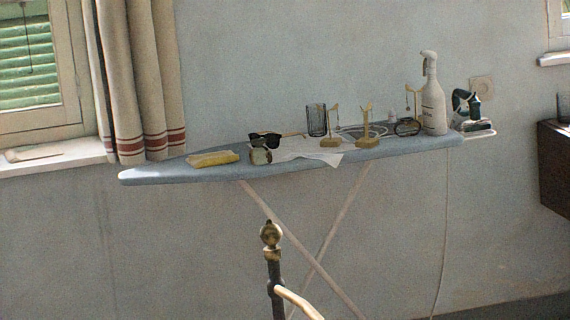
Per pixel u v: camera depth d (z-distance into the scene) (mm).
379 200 4319
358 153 3798
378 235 4347
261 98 4141
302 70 4153
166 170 3822
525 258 4499
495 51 4297
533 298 4534
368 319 4408
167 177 3766
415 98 4034
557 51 4416
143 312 4209
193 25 4035
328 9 4128
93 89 4238
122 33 3812
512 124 4372
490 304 4507
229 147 4027
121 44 3812
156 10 3859
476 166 4376
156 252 4174
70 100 4267
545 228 4492
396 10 4183
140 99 3911
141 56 3846
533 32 4315
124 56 3821
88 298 4154
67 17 4204
